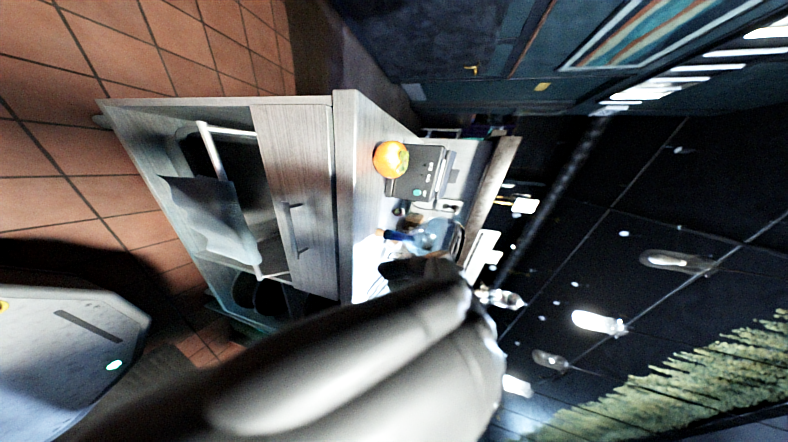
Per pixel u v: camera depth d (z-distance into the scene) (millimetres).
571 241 3756
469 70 1430
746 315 1539
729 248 1734
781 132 1644
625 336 2338
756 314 1496
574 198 3877
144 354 698
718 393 1204
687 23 944
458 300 64
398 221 659
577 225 3727
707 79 1356
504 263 5652
